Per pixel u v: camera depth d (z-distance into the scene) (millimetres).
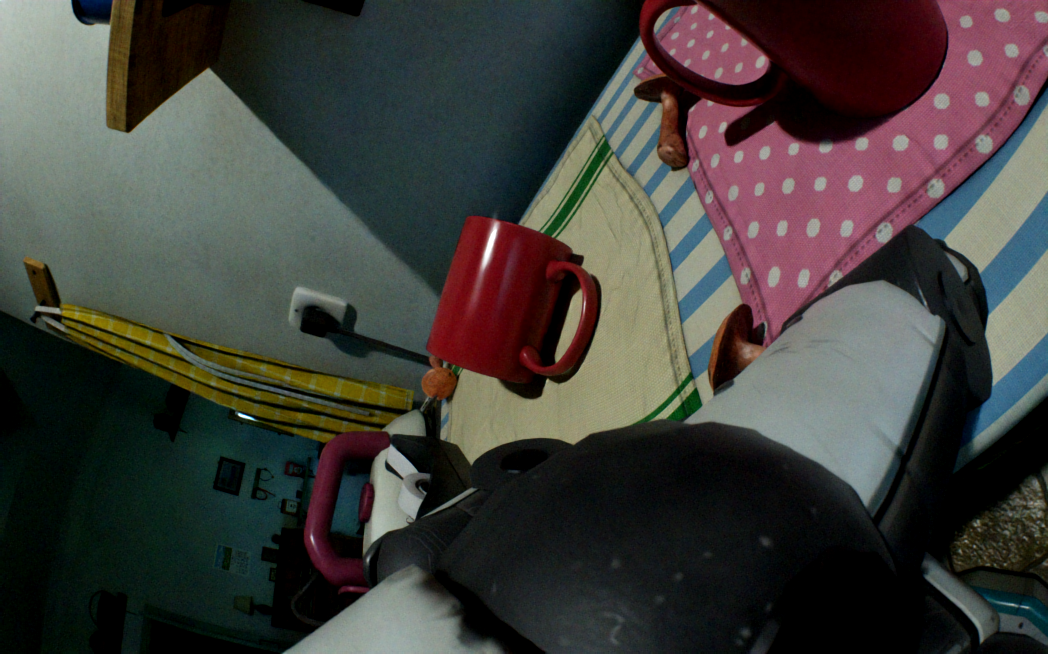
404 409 752
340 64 394
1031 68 58
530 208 439
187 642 4312
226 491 3504
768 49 128
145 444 3314
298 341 694
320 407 747
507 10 370
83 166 410
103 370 3094
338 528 3865
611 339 265
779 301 162
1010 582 285
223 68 373
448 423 493
